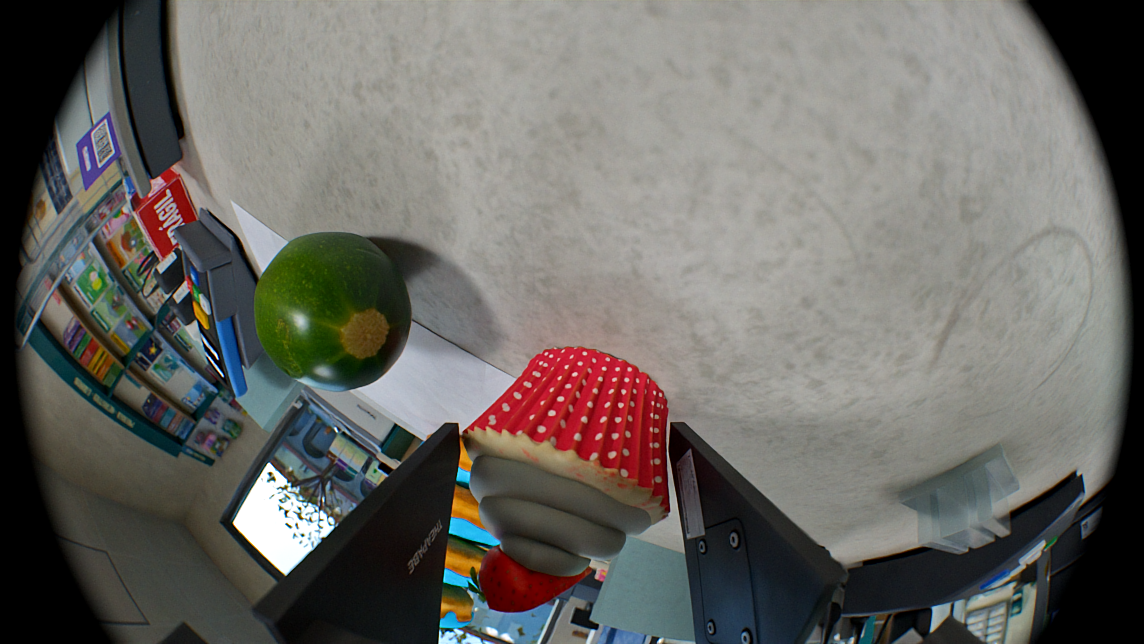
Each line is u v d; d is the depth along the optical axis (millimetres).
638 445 79
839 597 263
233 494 1666
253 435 2046
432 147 68
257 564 1443
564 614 2111
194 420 1368
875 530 133
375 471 2252
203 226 161
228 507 1591
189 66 54
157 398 973
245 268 185
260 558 1539
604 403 86
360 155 76
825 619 221
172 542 861
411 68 53
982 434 54
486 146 63
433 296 113
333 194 92
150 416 905
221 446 1739
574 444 71
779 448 103
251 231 146
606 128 53
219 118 79
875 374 65
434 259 97
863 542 153
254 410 254
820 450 95
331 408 1191
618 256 73
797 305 63
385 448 1188
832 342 65
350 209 95
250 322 210
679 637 250
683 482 82
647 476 76
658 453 86
